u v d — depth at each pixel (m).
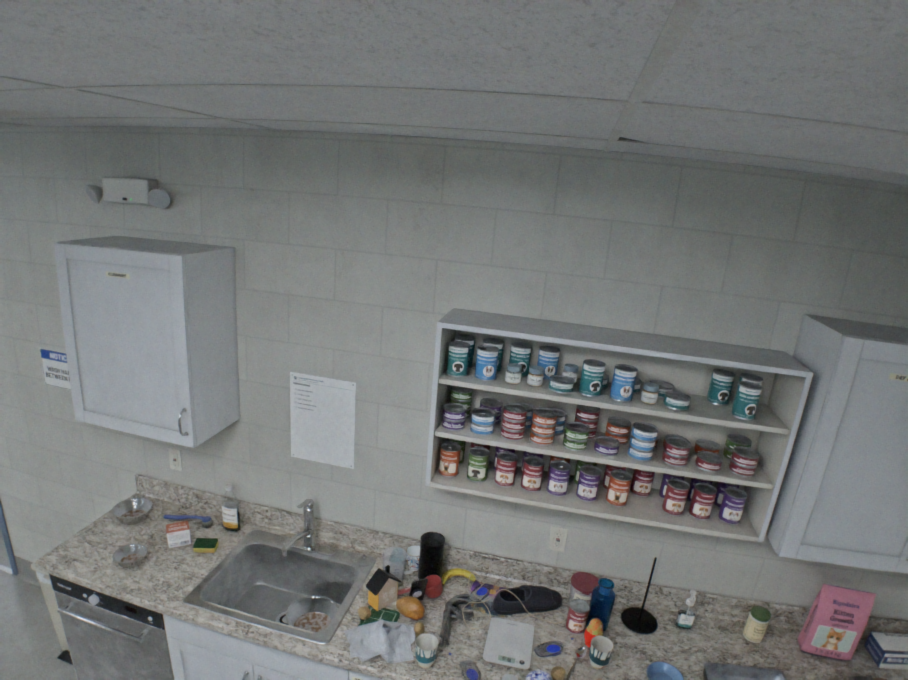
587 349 1.972
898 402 1.498
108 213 2.270
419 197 1.968
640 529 2.123
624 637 2.002
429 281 2.042
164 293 1.936
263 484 2.462
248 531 2.441
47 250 2.397
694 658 1.910
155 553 2.217
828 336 1.583
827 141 1.023
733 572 2.086
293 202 2.075
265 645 1.862
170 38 0.678
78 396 2.155
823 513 1.632
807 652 1.930
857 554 1.633
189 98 1.253
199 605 1.963
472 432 1.946
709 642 1.990
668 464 1.818
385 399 2.211
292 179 2.052
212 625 1.897
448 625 1.969
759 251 1.769
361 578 2.214
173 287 1.912
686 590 2.137
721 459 1.808
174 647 2.036
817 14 0.409
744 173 1.717
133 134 2.147
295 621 2.218
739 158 1.541
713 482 1.999
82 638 2.180
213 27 0.621
